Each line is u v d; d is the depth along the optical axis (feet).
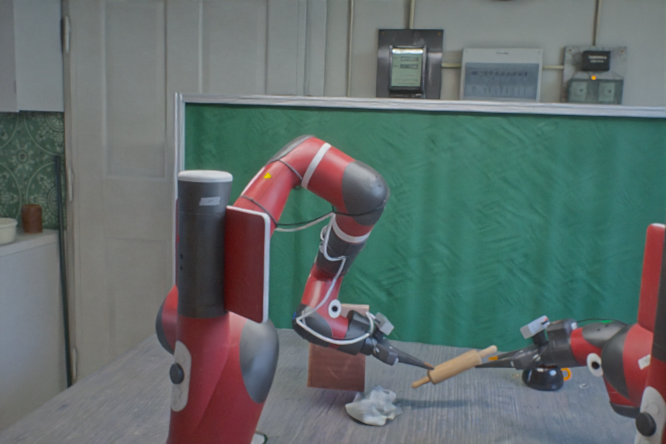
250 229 3.049
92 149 9.550
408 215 7.022
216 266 3.183
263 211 4.100
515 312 6.943
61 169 9.818
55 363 9.837
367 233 4.607
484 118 6.744
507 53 8.110
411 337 7.209
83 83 9.439
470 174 6.840
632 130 6.462
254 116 7.243
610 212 6.593
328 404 5.526
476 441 4.968
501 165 6.762
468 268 6.978
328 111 7.059
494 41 8.304
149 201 9.473
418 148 6.917
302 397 5.648
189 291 3.181
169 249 9.510
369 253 7.177
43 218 9.996
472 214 6.897
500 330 6.986
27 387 9.228
